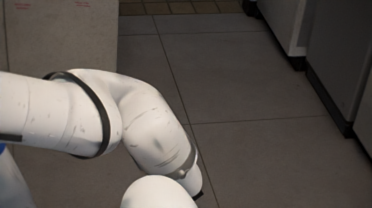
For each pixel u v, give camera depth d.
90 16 2.717
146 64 3.420
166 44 3.598
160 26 3.749
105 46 2.822
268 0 3.658
